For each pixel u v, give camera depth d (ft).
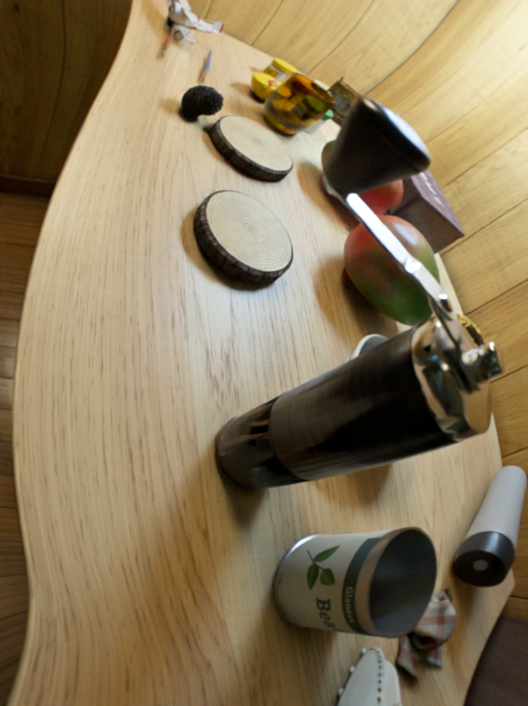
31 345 0.552
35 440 0.498
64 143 2.672
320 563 0.585
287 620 0.605
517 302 1.681
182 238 0.859
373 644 0.684
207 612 0.533
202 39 1.625
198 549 0.588
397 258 0.348
